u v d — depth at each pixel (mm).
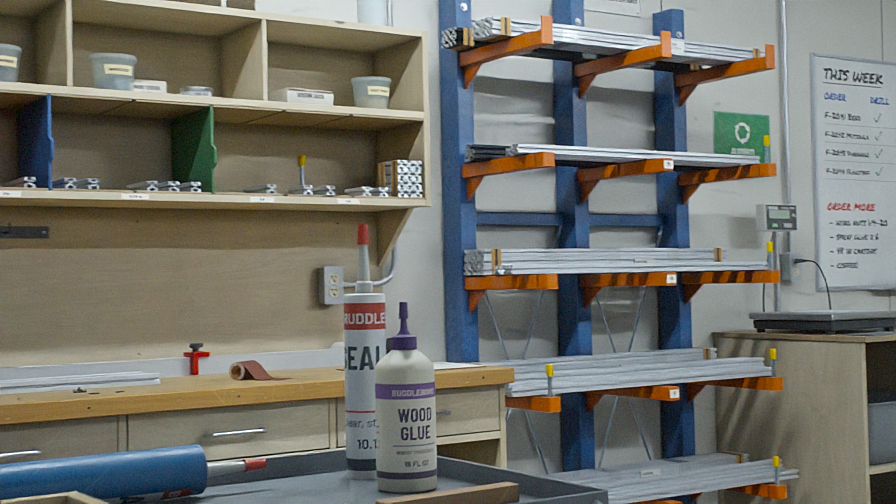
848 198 4837
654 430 4244
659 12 4251
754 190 4561
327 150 3549
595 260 3835
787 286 4644
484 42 3645
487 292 3867
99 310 3164
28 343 3063
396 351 1336
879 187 4945
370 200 3305
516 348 3924
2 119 3046
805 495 4071
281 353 3217
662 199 4242
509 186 3929
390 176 3398
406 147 3489
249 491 1351
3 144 3045
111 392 2630
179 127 3234
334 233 3553
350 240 3581
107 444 2554
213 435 2645
